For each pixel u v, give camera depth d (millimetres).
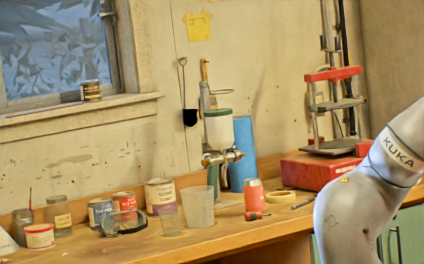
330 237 2761
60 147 4164
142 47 4305
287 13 4671
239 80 4565
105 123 4244
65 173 4181
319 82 4780
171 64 4393
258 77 4614
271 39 4637
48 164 4143
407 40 4661
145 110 4329
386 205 2804
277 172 4671
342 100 4400
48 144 4138
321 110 4694
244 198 4038
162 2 4355
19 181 4086
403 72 4712
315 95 4710
